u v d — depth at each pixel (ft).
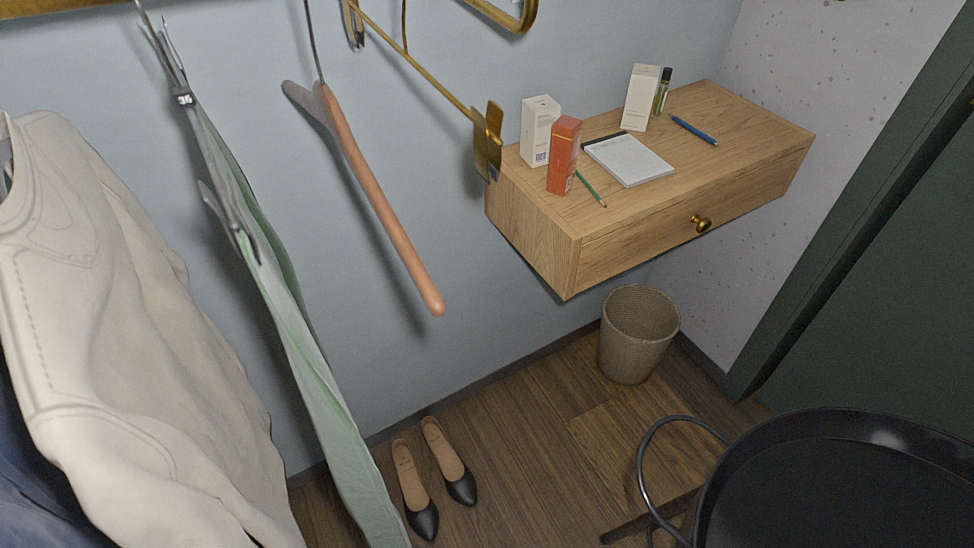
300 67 2.288
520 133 3.228
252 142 2.390
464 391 5.024
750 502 1.947
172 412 1.706
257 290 2.946
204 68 2.100
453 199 3.291
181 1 1.926
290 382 3.606
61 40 1.828
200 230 2.535
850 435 2.117
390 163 2.861
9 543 1.255
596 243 2.745
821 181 3.523
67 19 1.801
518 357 5.179
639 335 5.500
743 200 3.353
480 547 4.201
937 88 2.763
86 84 1.940
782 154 3.217
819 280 3.777
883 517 1.916
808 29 3.234
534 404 5.096
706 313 5.013
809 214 3.689
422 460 4.702
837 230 3.517
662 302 5.026
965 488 1.992
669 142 3.243
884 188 3.165
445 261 3.639
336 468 1.617
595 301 5.274
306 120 2.455
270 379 3.480
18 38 1.771
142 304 1.705
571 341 5.572
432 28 2.490
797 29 3.290
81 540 1.581
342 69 2.389
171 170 2.286
